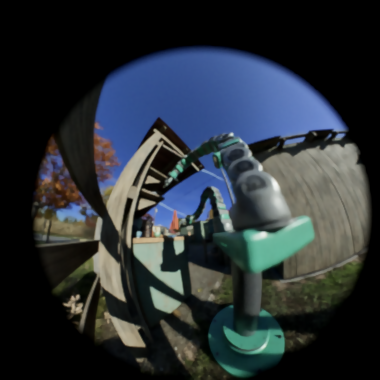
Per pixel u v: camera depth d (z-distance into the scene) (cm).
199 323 25.3
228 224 51.0
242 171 15.5
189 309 40.8
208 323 25.3
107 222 18.9
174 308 37.2
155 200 68.2
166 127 56.3
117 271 16.5
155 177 71.7
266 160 82.7
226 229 49.5
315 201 36.5
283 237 8.4
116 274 15.6
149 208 85.2
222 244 23.1
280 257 7.5
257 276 21.2
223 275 101.5
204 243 183.7
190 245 534.7
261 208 10.6
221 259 150.8
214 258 199.5
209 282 86.2
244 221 13.0
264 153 84.9
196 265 160.9
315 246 30.0
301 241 7.4
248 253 8.8
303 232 7.8
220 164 57.6
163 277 45.0
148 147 42.8
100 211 32.8
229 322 19.8
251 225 11.6
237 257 11.0
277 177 71.9
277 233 8.8
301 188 50.1
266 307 25.1
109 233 18.8
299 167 50.0
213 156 51.0
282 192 66.8
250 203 12.1
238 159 16.7
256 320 12.1
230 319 21.9
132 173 32.1
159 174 69.3
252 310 15.1
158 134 53.8
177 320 27.5
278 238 8.5
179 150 96.2
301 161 46.6
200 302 50.2
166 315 28.4
